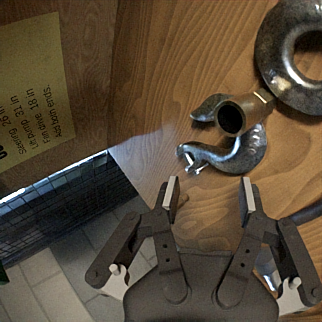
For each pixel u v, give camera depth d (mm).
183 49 184
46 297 739
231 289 75
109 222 1037
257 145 153
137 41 233
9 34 165
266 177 172
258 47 116
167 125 265
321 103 95
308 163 131
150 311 80
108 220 1042
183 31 172
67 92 298
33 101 265
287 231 99
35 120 295
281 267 97
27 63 212
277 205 172
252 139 153
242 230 229
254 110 106
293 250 88
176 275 87
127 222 129
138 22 214
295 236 95
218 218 260
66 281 812
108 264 104
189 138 240
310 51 95
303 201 146
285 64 103
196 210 297
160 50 210
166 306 81
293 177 147
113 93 352
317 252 145
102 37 257
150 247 1010
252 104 107
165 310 79
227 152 181
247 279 79
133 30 228
